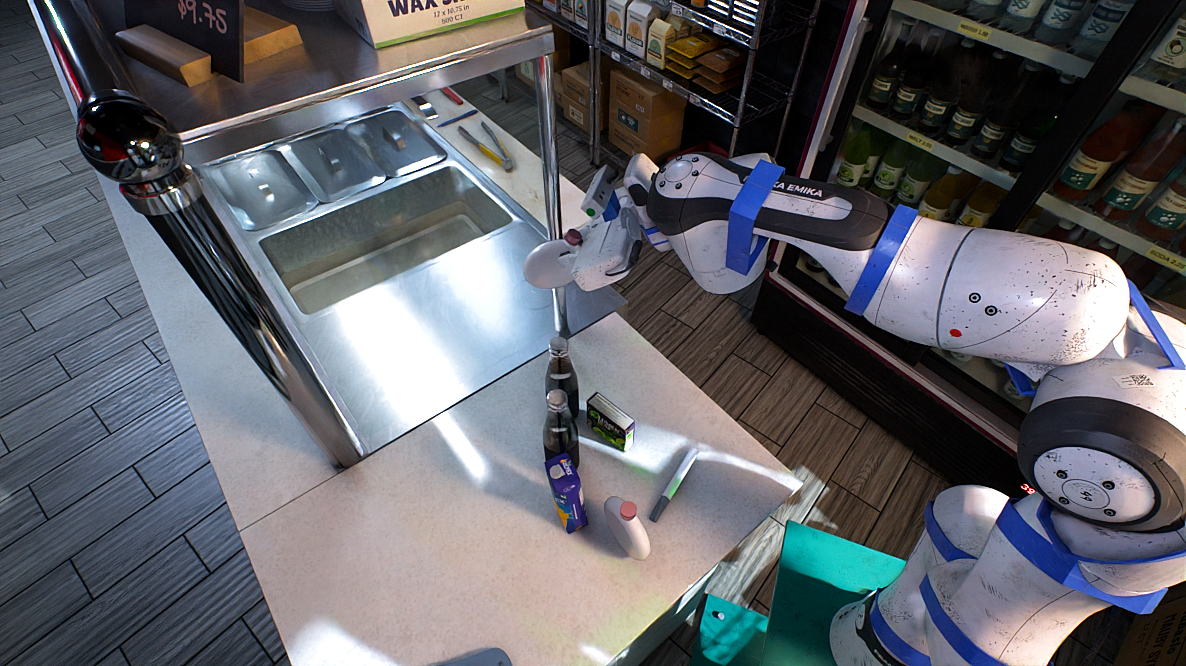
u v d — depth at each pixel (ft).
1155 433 1.249
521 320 3.749
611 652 2.492
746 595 5.515
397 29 2.111
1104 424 1.288
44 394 6.867
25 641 5.146
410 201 4.869
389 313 3.768
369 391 3.362
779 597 3.216
